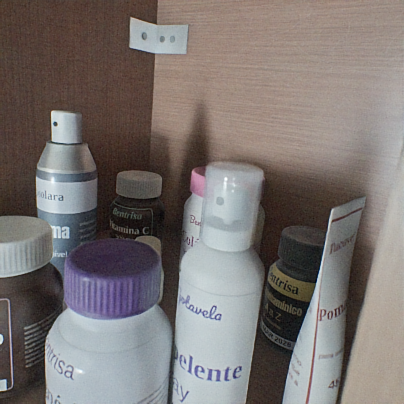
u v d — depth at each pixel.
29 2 0.355
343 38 0.356
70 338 0.165
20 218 0.244
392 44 0.333
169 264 0.423
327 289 0.174
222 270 0.162
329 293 0.175
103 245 0.185
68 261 0.165
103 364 0.158
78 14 0.398
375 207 0.364
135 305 0.162
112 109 0.464
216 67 0.445
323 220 0.397
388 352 0.059
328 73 0.369
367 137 0.357
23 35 0.357
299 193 0.408
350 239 0.187
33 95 0.379
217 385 0.175
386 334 0.058
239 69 0.427
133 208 0.389
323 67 0.371
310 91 0.382
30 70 0.370
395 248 0.055
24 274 0.218
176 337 0.184
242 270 0.164
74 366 0.159
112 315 0.159
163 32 0.482
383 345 0.059
